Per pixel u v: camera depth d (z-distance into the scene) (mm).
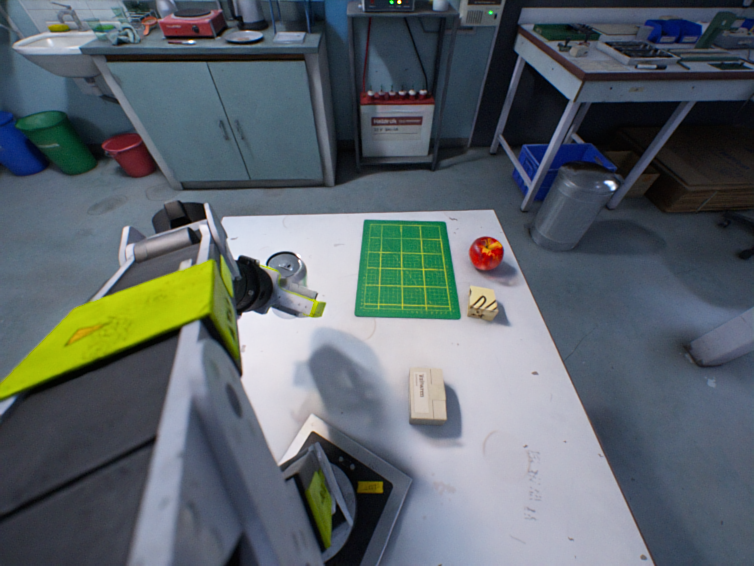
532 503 424
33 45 1696
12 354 1347
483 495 429
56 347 118
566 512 418
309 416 485
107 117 2233
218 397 85
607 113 2405
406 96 2080
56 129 2025
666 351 1386
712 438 1158
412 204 2059
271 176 2068
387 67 2079
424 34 1947
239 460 80
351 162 2393
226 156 1940
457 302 637
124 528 53
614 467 1095
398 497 418
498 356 563
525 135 2511
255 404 505
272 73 1597
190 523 55
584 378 1302
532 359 560
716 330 1268
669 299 1573
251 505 76
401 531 404
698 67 1418
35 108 2162
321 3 1796
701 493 1048
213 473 72
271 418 491
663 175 2020
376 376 537
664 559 940
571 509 420
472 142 2533
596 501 426
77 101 2141
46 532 55
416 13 1587
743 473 1087
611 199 2010
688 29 1703
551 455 462
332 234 770
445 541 398
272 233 770
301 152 1946
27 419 87
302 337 585
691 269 1707
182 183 2117
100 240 1810
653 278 1662
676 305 1549
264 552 75
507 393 520
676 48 1559
